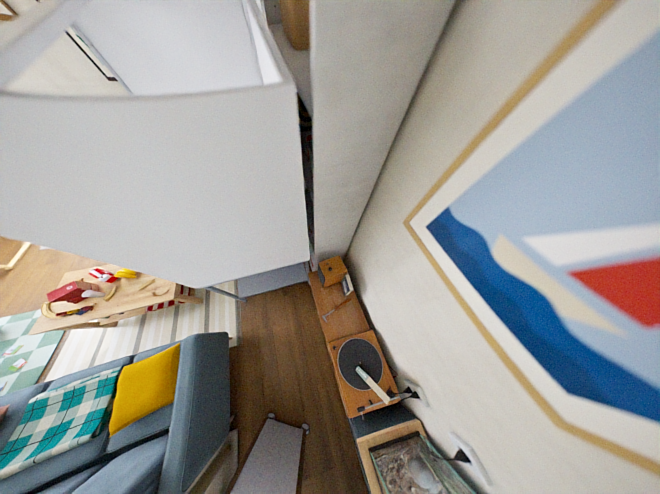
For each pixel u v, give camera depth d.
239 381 1.502
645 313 0.224
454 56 0.341
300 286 1.897
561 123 0.236
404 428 0.814
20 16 0.385
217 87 1.087
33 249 2.232
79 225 0.483
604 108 0.214
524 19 0.266
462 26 0.326
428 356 0.638
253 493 0.793
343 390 0.901
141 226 0.530
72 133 0.323
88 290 1.398
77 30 0.875
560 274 0.264
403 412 0.918
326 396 1.434
